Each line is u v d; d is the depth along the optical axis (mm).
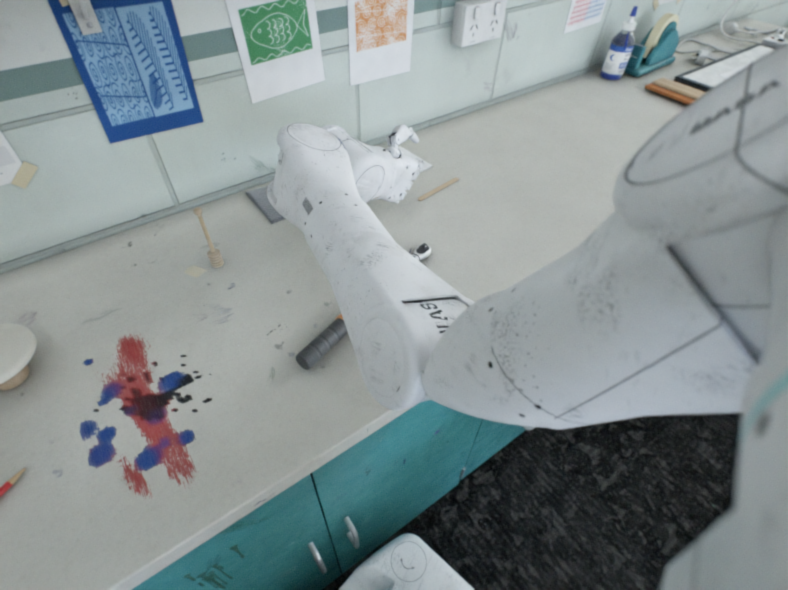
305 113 845
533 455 1316
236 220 801
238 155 819
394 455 725
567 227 792
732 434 1364
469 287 689
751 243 130
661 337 169
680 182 136
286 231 780
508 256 738
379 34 831
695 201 132
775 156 116
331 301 667
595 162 943
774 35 1415
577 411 225
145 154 723
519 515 1202
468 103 1082
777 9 1761
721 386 169
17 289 681
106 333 624
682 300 155
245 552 610
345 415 540
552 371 218
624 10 1209
